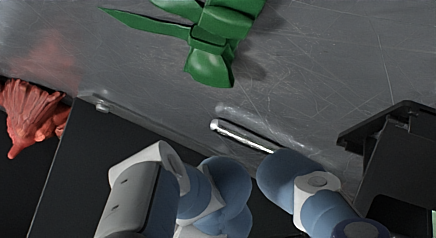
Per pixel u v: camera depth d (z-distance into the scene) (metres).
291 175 0.270
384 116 0.480
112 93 0.636
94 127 0.682
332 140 0.584
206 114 0.615
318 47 0.411
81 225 0.674
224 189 0.256
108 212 0.195
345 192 0.756
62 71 0.613
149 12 0.431
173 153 0.230
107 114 0.691
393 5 0.339
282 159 0.277
